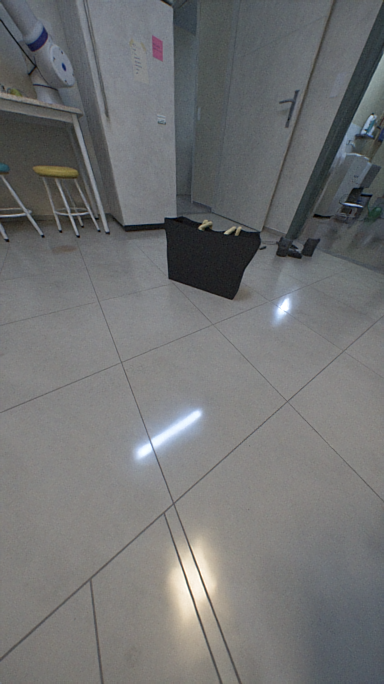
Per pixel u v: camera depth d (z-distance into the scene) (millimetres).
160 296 957
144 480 404
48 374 572
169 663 260
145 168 1457
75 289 936
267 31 1472
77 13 914
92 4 909
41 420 475
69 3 955
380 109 3344
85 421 482
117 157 1323
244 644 275
